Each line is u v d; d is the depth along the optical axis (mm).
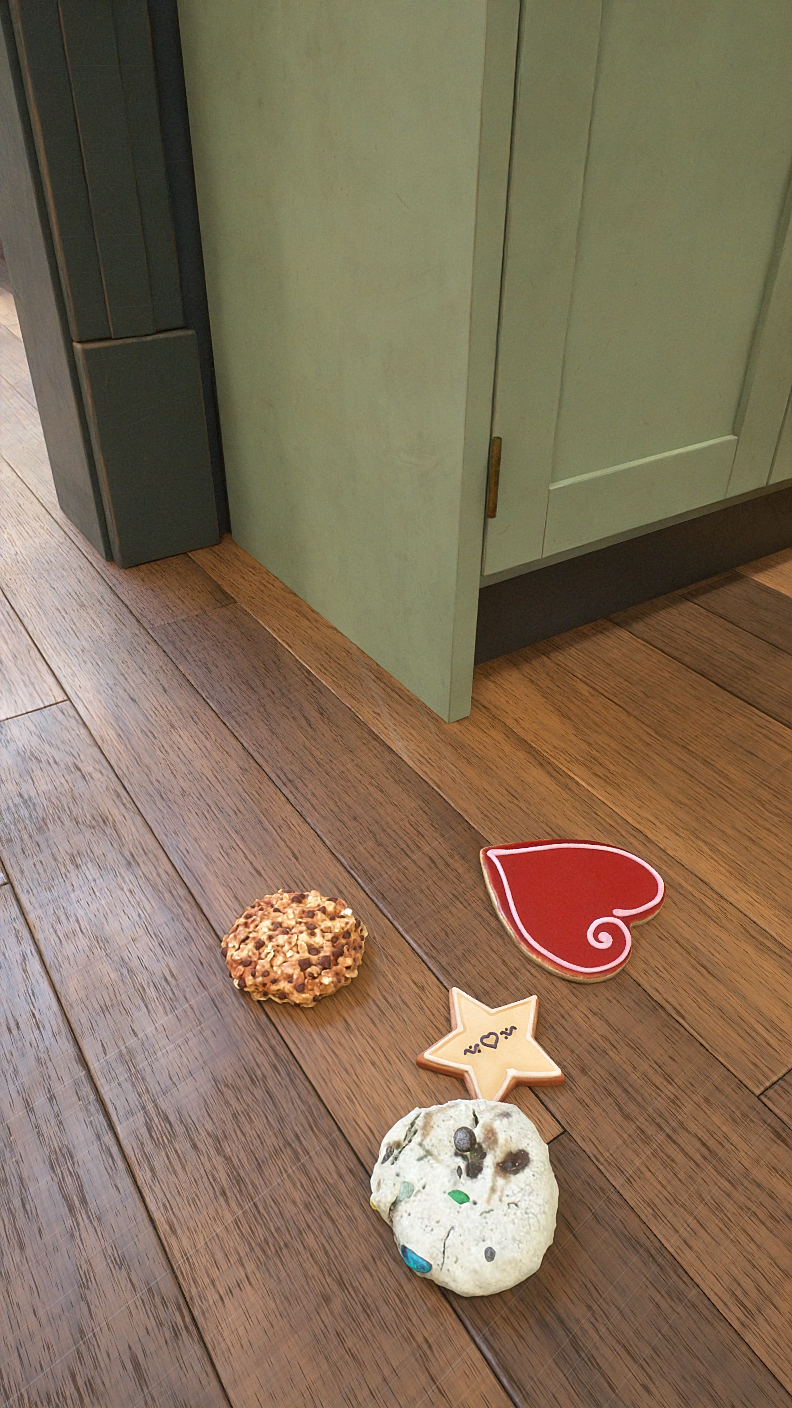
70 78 615
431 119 448
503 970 460
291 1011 439
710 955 468
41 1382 312
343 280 562
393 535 611
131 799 565
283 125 563
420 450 551
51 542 867
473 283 463
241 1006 441
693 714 644
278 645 715
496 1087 399
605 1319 330
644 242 520
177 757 600
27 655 700
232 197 650
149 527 813
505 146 434
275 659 698
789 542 864
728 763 598
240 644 716
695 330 581
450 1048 415
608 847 521
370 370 569
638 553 737
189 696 658
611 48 445
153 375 747
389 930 481
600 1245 351
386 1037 428
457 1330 327
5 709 642
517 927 474
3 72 625
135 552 818
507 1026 424
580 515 598
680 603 777
